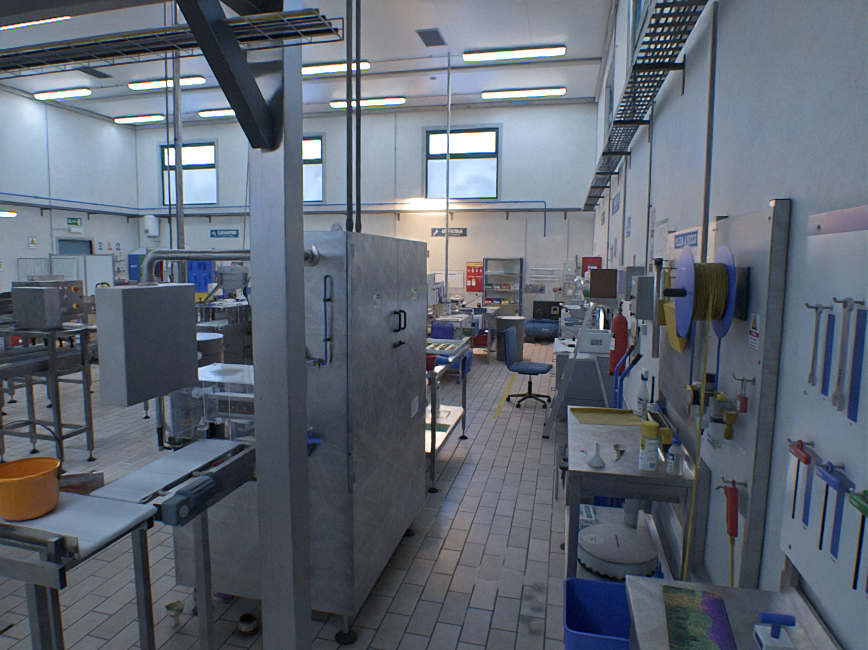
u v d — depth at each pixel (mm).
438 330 7458
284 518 1842
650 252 3768
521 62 9133
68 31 7814
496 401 6682
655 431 2144
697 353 2007
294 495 1850
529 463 4631
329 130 12429
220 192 13233
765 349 1467
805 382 1224
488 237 11842
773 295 1449
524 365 6529
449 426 4649
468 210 11633
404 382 2992
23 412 5921
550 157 11371
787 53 1455
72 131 11819
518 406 6379
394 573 2971
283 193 1722
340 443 2278
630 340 4319
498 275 11876
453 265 12083
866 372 972
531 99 11245
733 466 1677
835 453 1072
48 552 1482
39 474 1615
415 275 3138
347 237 2182
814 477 1157
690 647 1135
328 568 2354
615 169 6114
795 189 1393
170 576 2897
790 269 1413
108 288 1887
